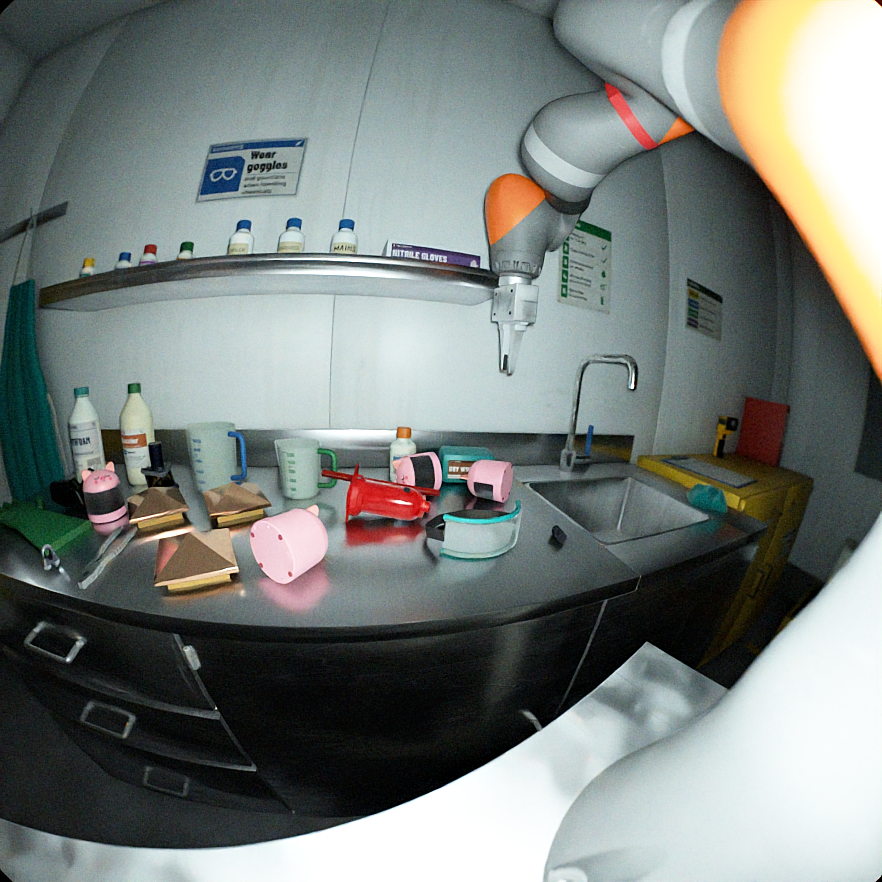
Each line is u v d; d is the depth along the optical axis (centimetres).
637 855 6.1
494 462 70.9
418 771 47.8
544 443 100.9
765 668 8.2
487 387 94.3
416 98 66.9
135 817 26.5
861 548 7.4
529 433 98.7
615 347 102.3
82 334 58.5
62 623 23.8
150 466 56.9
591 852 8.1
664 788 8.5
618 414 108.8
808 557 125.6
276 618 32.3
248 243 57.8
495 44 64.0
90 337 59.8
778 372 139.1
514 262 54.2
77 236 49.2
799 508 92.9
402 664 38.1
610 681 26.4
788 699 5.6
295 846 9.9
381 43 57.1
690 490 77.4
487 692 44.1
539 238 52.3
